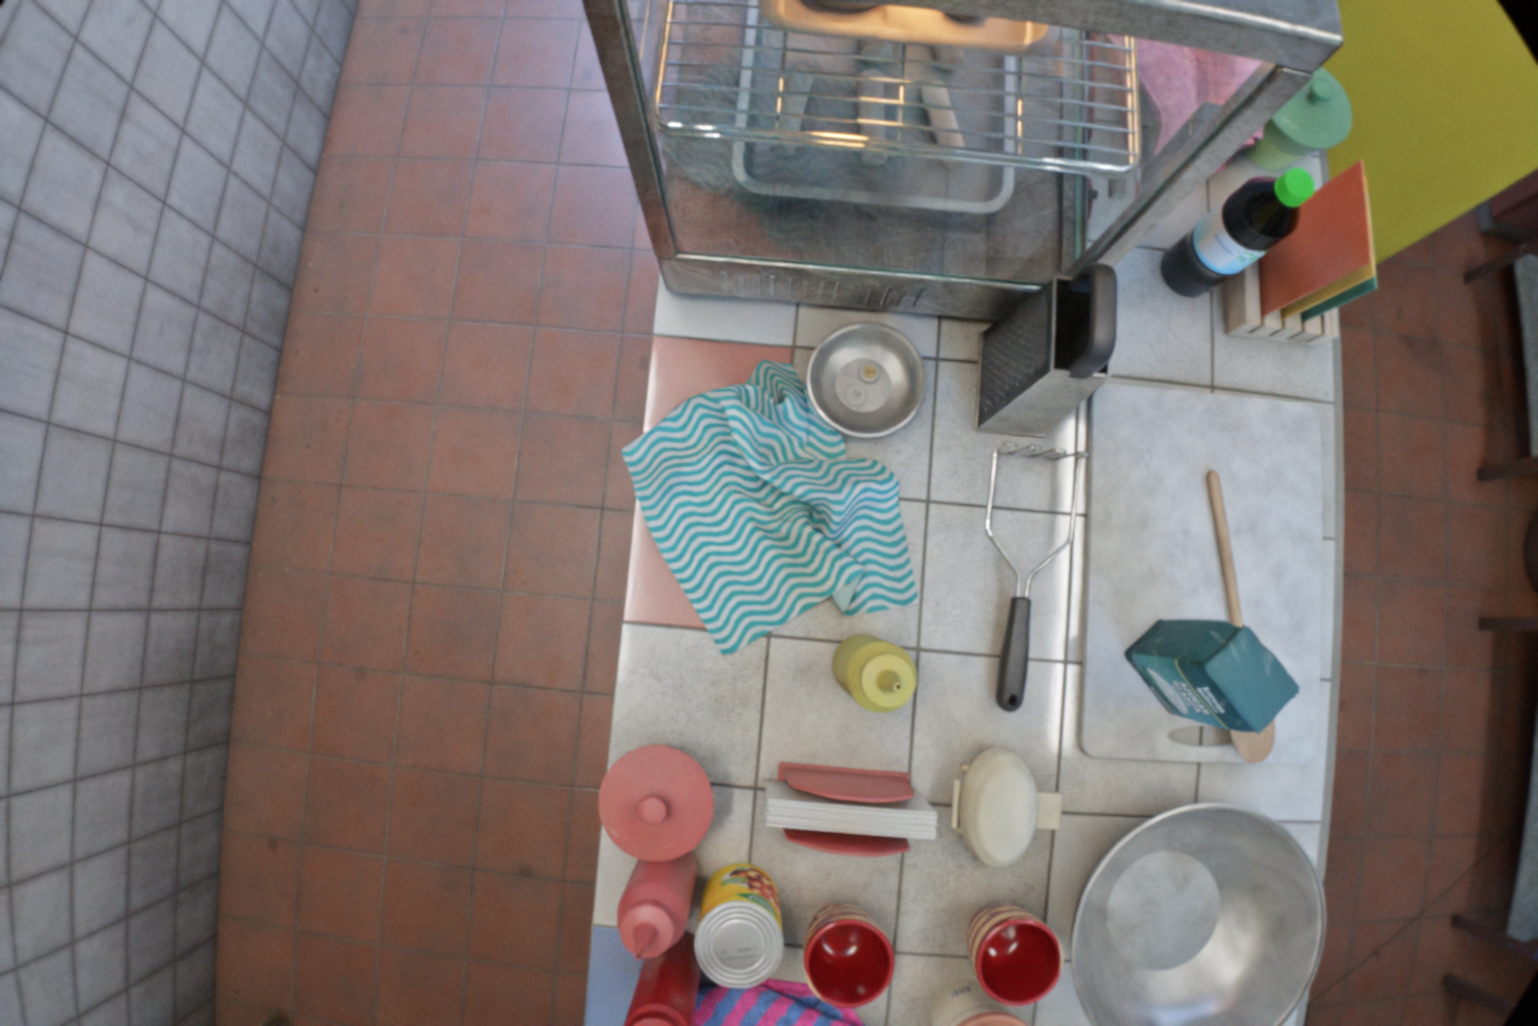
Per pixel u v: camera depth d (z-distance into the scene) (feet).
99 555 4.079
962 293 2.385
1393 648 5.410
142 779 4.494
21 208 3.263
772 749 2.497
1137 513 2.532
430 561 5.525
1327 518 2.563
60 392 3.698
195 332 4.720
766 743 2.499
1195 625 2.199
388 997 5.203
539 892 5.282
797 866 2.459
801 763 2.492
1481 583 5.453
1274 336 2.577
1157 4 1.146
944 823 2.470
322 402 5.653
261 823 5.334
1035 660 2.526
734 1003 2.327
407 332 5.703
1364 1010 5.122
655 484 2.529
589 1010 2.413
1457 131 3.963
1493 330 5.668
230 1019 5.178
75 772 3.933
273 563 5.530
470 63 5.935
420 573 5.517
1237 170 2.698
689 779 2.260
